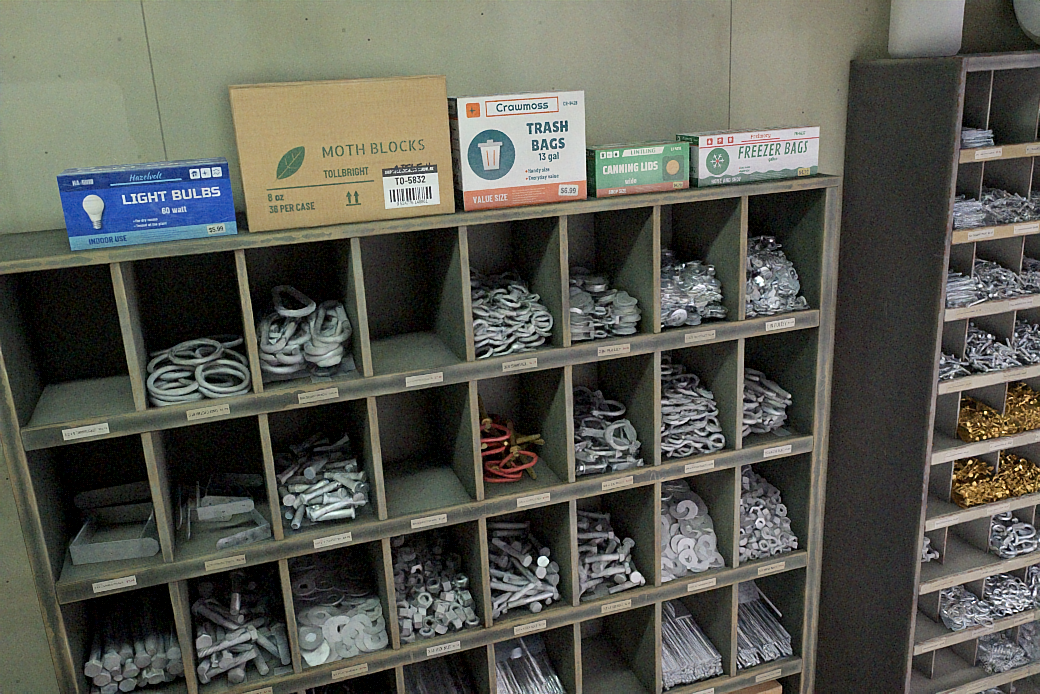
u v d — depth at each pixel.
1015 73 2.080
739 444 1.980
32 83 1.640
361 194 1.595
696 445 1.974
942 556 2.320
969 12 2.236
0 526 1.826
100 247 1.490
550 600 1.975
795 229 1.990
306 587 1.939
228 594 1.883
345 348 1.774
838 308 2.331
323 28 1.772
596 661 2.254
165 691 1.770
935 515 2.219
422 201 1.630
